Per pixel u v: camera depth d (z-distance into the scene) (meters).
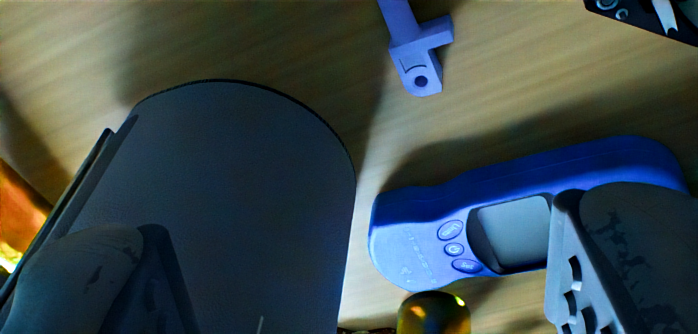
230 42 0.244
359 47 0.239
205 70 0.254
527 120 0.251
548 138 0.256
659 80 0.234
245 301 0.184
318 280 0.214
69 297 0.055
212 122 0.233
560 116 0.248
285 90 0.255
